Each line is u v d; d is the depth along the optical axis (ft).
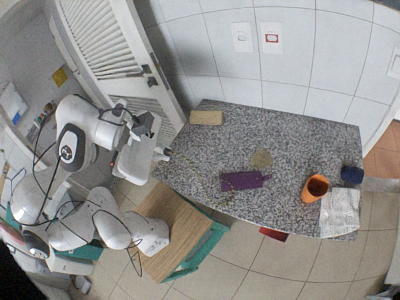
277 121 2.210
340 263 1.720
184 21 1.871
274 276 2.117
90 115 0.884
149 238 1.594
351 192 1.197
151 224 1.702
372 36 0.923
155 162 5.147
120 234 0.981
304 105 2.047
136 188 4.515
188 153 2.162
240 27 1.633
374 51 1.010
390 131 3.475
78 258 1.955
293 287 1.738
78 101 0.848
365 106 1.501
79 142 0.780
